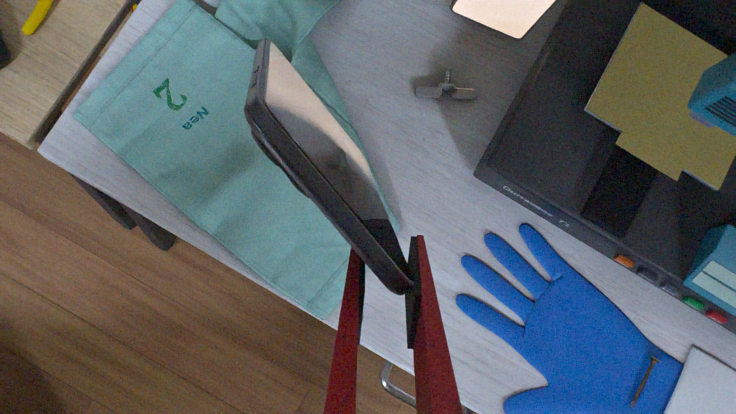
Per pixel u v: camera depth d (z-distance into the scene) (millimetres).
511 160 696
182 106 712
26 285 1376
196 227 701
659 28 701
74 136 699
